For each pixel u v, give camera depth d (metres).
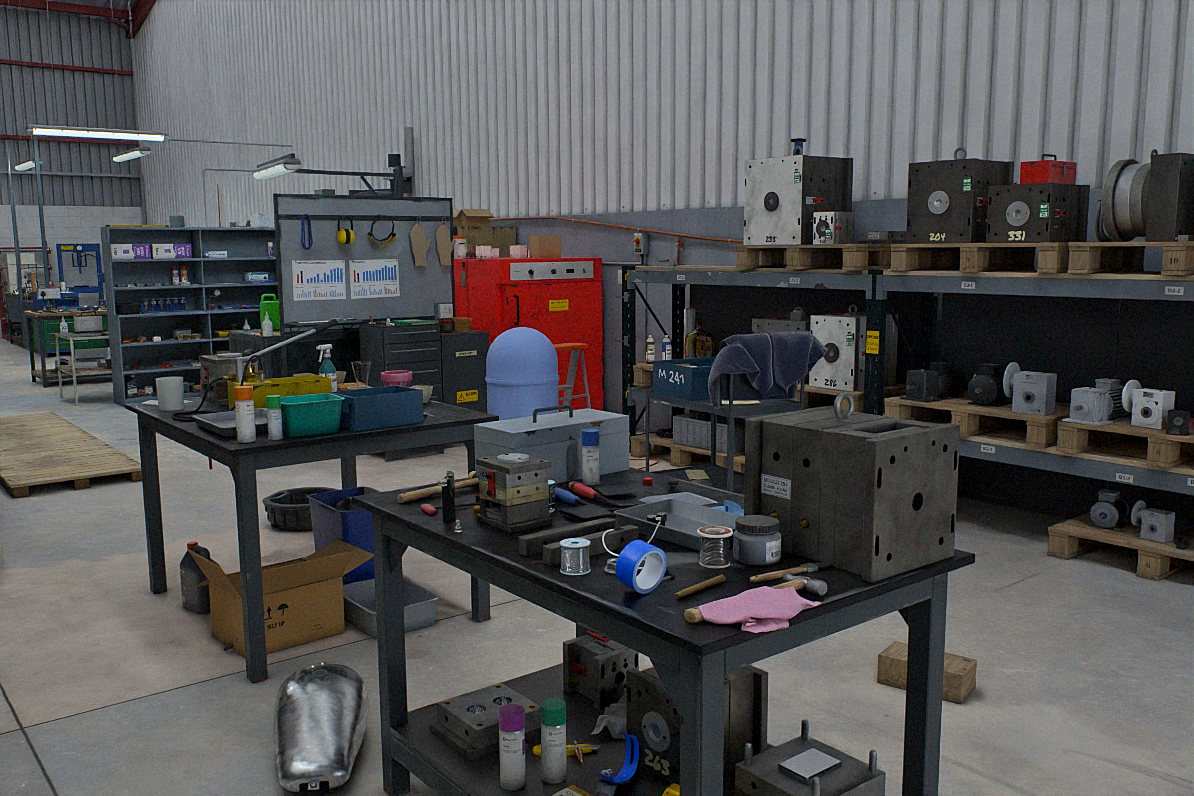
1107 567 4.999
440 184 11.092
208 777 3.087
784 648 1.987
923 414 6.018
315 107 13.425
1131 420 4.994
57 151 19.060
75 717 3.492
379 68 11.919
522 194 9.899
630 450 7.839
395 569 2.877
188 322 11.061
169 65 17.960
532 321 8.479
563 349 6.932
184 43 17.221
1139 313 5.372
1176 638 4.098
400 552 2.804
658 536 2.426
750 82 7.491
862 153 6.780
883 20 6.555
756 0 7.412
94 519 6.061
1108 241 5.143
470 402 8.178
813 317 6.390
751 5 7.411
